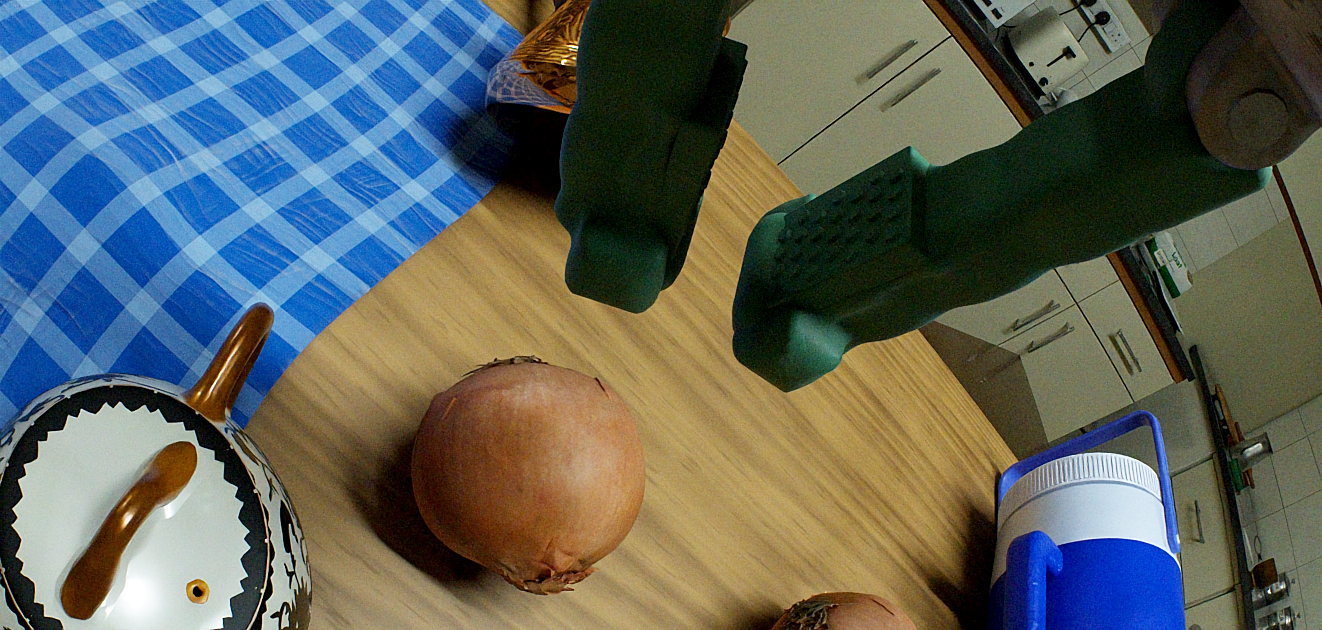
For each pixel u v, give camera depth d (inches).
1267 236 77.55
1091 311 76.40
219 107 9.81
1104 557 14.41
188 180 8.93
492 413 8.17
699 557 12.58
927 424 20.03
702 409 14.24
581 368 12.71
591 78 3.63
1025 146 3.79
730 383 15.11
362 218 10.92
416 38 13.39
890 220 4.21
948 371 22.46
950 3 62.30
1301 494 78.41
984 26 65.49
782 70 74.38
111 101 8.37
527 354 12.08
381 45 12.69
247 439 6.85
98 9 8.61
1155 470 85.10
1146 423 18.35
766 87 76.25
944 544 18.07
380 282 10.76
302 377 9.29
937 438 20.10
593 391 8.87
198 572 5.21
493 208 12.93
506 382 8.52
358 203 10.98
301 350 9.38
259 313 6.89
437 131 12.73
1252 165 2.68
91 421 5.03
